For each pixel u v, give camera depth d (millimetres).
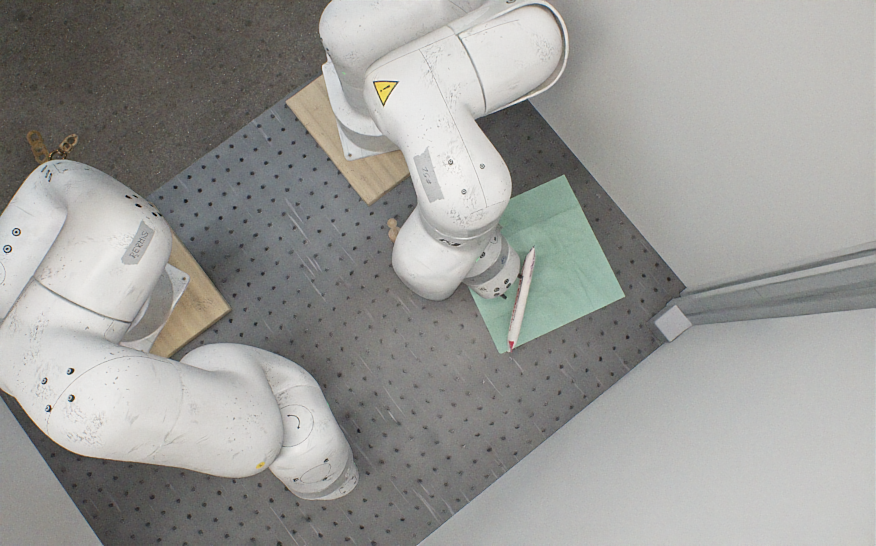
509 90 517
